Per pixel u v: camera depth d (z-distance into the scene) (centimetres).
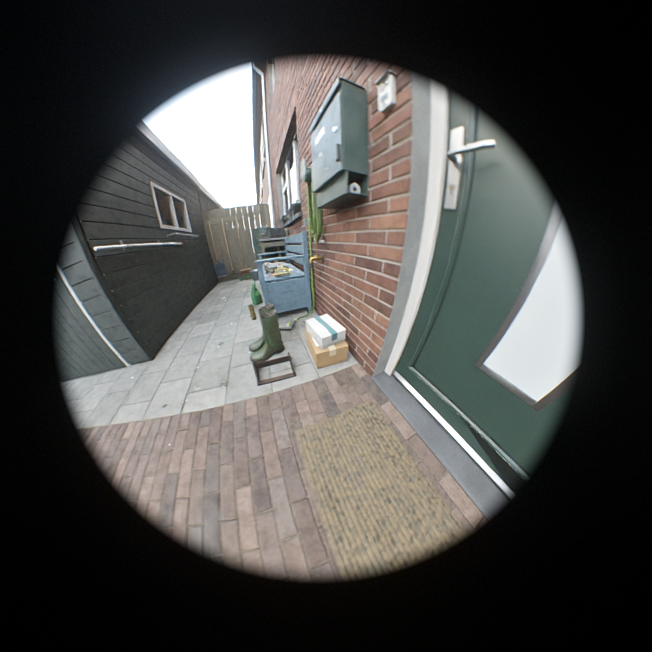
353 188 50.9
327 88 38.6
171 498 26.2
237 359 99.4
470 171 23.7
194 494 30.0
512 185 16.8
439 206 35.3
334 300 111.4
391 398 68.7
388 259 52.1
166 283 129.4
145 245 92.2
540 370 19.3
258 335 125.9
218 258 301.0
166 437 46.2
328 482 38.7
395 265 49.8
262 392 76.3
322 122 39.3
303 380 83.9
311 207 93.8
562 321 14.5
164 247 126.7
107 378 67.4
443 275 43.7
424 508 26.3
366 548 19.8
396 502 29.9
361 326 82.8
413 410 60.6
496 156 16.5
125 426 43.7
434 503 26.7
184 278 171.1
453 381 46.7
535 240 16.9
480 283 33.1
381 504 30.5
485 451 30.6
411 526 22.7
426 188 35.4
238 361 97.7
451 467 35.0
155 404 59.9
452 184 29.1
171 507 23.7
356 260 72.2
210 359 98.5
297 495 35.3
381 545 19.8
